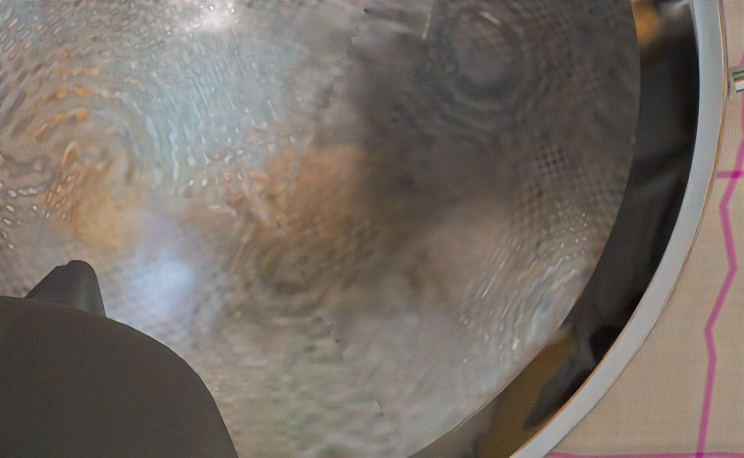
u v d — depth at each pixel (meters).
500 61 0.153
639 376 0.181
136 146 0.154
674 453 0.187
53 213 0.149
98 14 0.146
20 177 0.146
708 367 0.181
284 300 0.160
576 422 0.154
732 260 0.172
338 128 0.159
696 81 0.142
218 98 0.156
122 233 0.154
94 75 0.149
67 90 0.147
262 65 0.156
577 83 0.150
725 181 0.167
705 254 0.172
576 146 0.152
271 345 0.158
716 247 0.172
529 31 0.150
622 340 0.151
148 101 0.153
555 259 0.155
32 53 0.142
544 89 0.152
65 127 0.148
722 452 0.188
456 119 0.157
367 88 0.158
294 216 0.160
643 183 0.148
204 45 0.153
